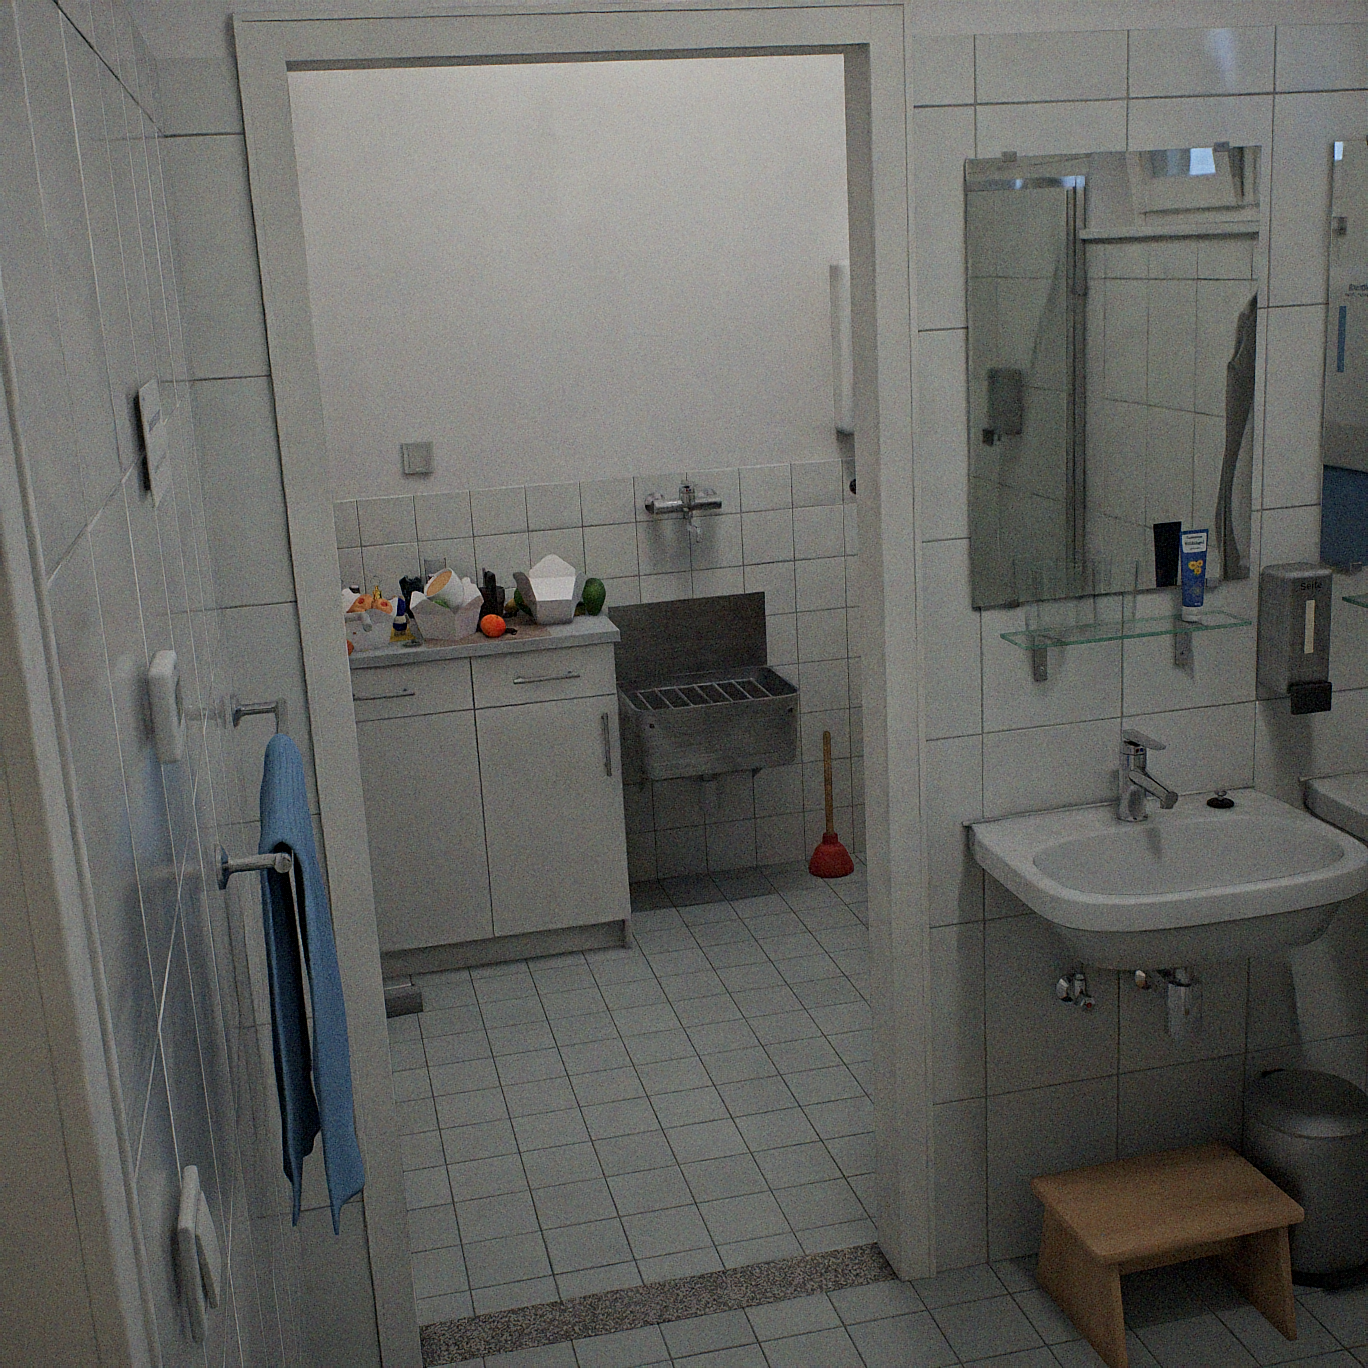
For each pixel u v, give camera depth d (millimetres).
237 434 2469
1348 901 3094
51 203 1038
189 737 1638
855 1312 2976
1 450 715
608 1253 3192
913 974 2915
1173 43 2653
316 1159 2753
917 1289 3031
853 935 4587
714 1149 3539
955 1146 3023
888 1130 3029
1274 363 2817
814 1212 3290
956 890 2906
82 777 904
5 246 844
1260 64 2693
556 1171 3488
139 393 1431
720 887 4984
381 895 4374
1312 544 2910
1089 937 2564
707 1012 4174
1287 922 2585
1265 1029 3116
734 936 4625
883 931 2934
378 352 4550
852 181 2678
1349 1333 2848
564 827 4445
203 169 2379
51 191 1045
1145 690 2901
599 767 4429
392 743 4290
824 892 4901
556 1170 3492
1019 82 2612
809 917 4726
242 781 2531
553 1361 2889
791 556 4936
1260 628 2907
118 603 1164
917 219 2625
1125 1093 3079
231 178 2389
